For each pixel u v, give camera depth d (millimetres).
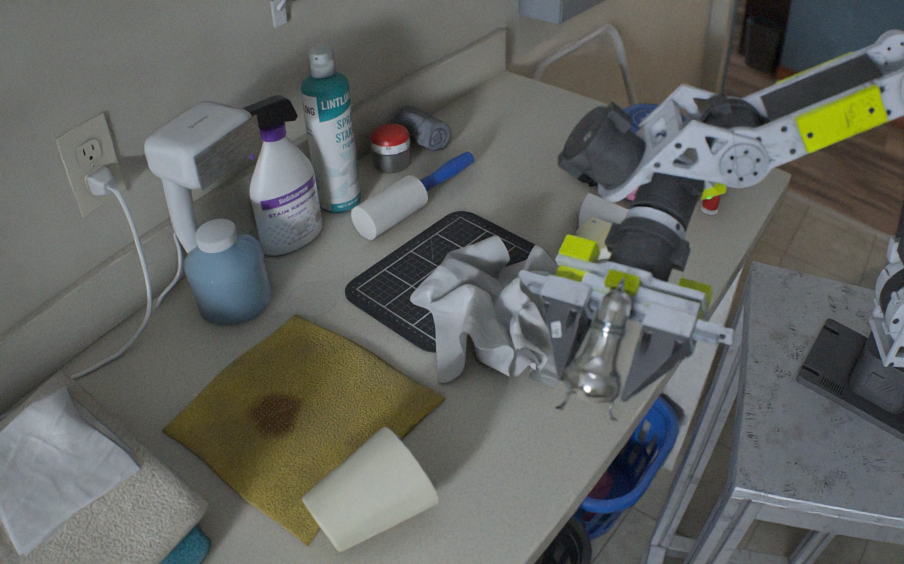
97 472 586
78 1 668
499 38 1336
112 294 861
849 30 3002
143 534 562
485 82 1364
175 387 809
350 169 1014
